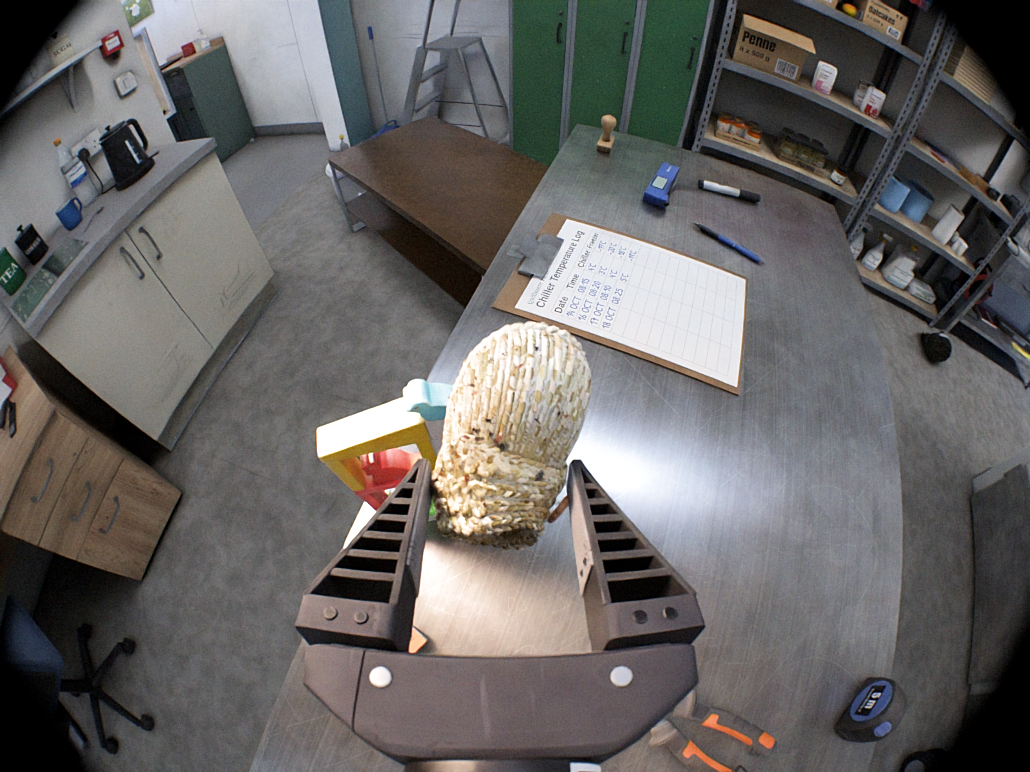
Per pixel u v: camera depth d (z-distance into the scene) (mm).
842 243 648
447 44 1737
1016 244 1035
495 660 94
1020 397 1445
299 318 1720
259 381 1548
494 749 73
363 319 1705
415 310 1725
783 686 286
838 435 431
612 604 115
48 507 671
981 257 1390
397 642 108
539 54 1566
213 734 822
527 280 557
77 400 1182
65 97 674
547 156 2052
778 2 1150
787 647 308
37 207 767
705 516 390
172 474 1318
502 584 361
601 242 600
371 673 87
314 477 1339
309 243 2003
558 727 77
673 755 264
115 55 767
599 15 1314
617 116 1720
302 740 268
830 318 536
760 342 507
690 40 1267
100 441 877
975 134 997
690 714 269
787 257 608
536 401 152
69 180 814
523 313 526
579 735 75
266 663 991
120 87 872
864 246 1944
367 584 123
